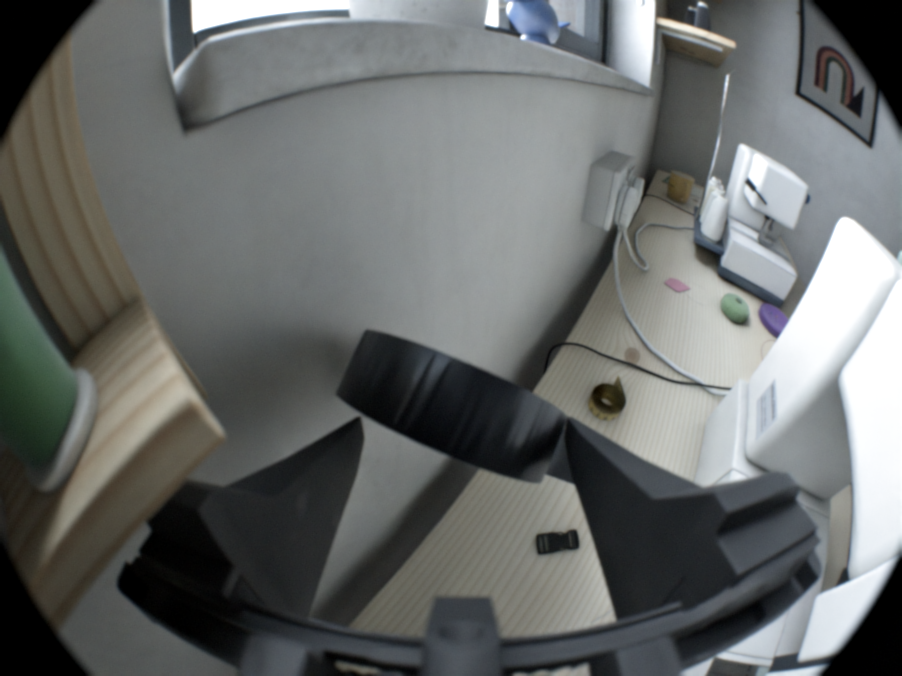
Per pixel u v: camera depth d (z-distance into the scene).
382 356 0.100
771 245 0.487
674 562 0.052
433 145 0.140
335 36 0.061
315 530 0.084
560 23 0.214
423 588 0.242
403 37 0.077
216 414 0.102
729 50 0.415
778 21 0.341
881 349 0.074
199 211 0.072
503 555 0.263
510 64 0.126
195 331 0.085
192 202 0.069
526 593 0.236
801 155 0.665
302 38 0.055
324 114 0.090
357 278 0.140
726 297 0.480
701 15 0.383
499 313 0.301
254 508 0.060
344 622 0.321
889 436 0.051
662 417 0.355
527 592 0.236
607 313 0.488
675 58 0.797
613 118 0.390
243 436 0.117
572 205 0.365
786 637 0.085
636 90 0.394
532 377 0.559
